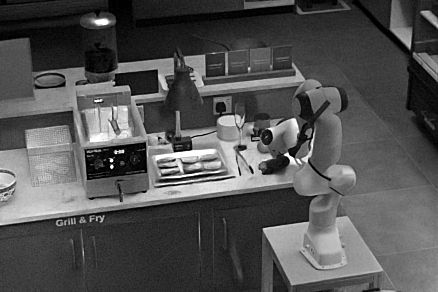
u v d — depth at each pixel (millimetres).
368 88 7050
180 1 7990
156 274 4433
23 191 4301
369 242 5372
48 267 4283
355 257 4060
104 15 4808
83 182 4272
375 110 6748
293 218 4461
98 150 4122
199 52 7629
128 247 4330
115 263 4354
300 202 4427
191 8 8041
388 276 5102
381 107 6787
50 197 4257
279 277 4603
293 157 4179
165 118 4728
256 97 4788
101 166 4144
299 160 4324
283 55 4808
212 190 4297
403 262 5208
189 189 4306
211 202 4318
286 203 4412
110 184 4214
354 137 6414
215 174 4392
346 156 6197
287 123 4182
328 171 3916
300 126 4028
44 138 4631
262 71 4823
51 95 4676
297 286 3912
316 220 3994
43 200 4236
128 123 4403
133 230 4293
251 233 4446
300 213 4456
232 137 4663
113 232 4275
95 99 4374
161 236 4342
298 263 4027
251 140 4674
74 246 4263
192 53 7614
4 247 4185
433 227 5495
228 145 4648
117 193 4243
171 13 8022
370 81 7151
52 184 4324
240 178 4384
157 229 4320
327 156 3829
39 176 4381
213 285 4537
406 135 6433
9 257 4214
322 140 3798
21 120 4561
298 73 4871
